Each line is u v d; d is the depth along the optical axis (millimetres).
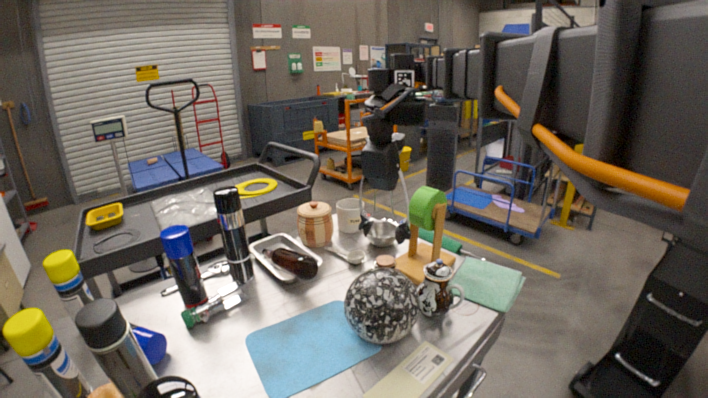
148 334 484
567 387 999
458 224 2484
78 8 2718
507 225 2037
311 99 5161
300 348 540
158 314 617
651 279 799
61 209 3074
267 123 4169
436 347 524
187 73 3828
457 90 260
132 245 715
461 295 546
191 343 545
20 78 2528
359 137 3308
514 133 3476
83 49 2888
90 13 2826
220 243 2360
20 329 307
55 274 471
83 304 520
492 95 172
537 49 110
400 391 442
